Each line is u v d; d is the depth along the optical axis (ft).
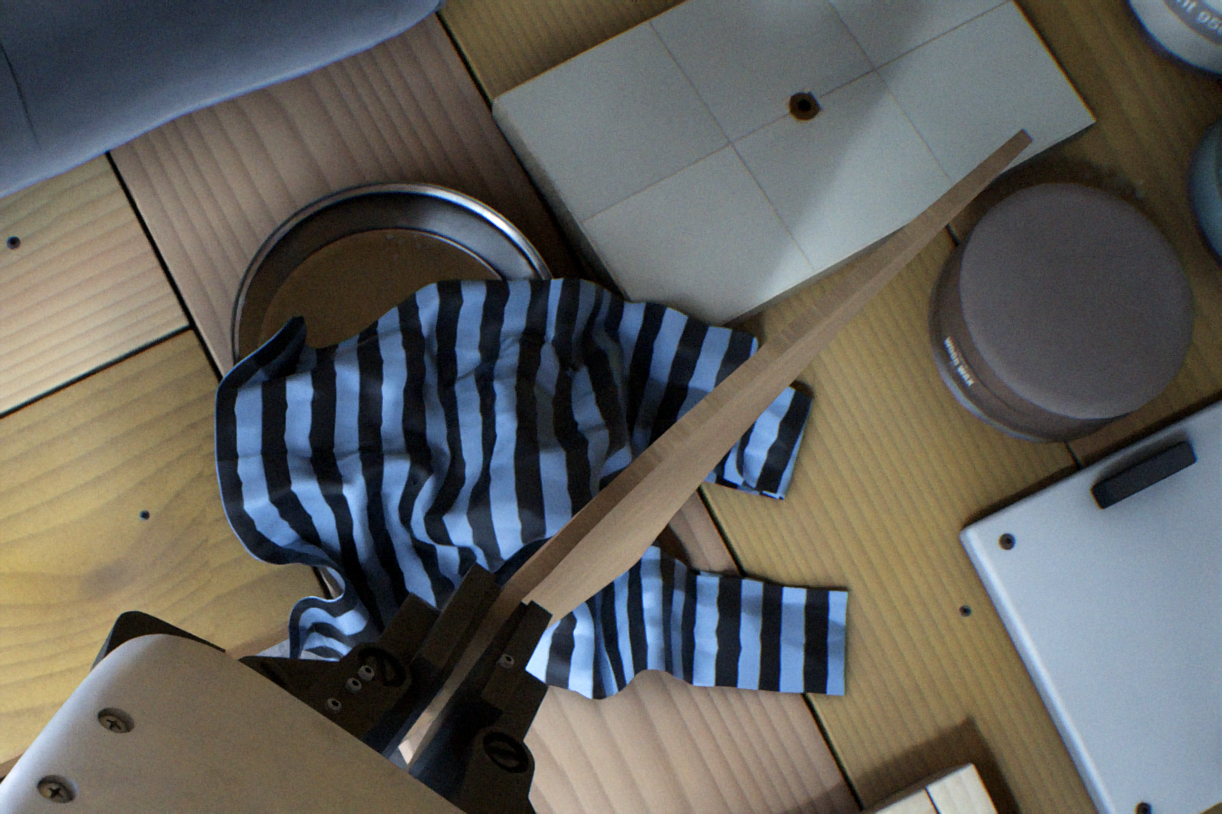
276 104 2.563
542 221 2.544
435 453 2.335
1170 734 2.417
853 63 2.512
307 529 2.373
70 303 2.526
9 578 2.478
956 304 2.402
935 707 2.465
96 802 0.740
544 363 2.349
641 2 2.585
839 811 2.449
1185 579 2.442
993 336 2.370
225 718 0.818
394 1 2.300
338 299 2.488
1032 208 2.393
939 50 2.516
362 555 2.344
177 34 2.185
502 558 2.262
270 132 2.558
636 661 2.375
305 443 2.358
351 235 2.497
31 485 2.494
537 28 2.578
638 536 1.963
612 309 2.445
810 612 2.470
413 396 2.352
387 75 2.569
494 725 0.994
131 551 2.484
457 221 2.450
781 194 2.487
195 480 2.496
